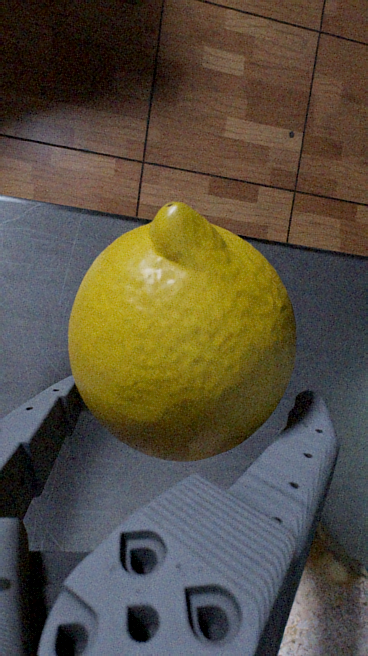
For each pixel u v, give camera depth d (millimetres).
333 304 138
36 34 919
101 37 940
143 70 962
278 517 60
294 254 134
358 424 144
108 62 948
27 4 910
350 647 113
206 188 1014
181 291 65
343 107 1045
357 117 1054
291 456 75
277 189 1042
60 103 942
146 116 974
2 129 929
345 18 1022
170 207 64
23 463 80
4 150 934
